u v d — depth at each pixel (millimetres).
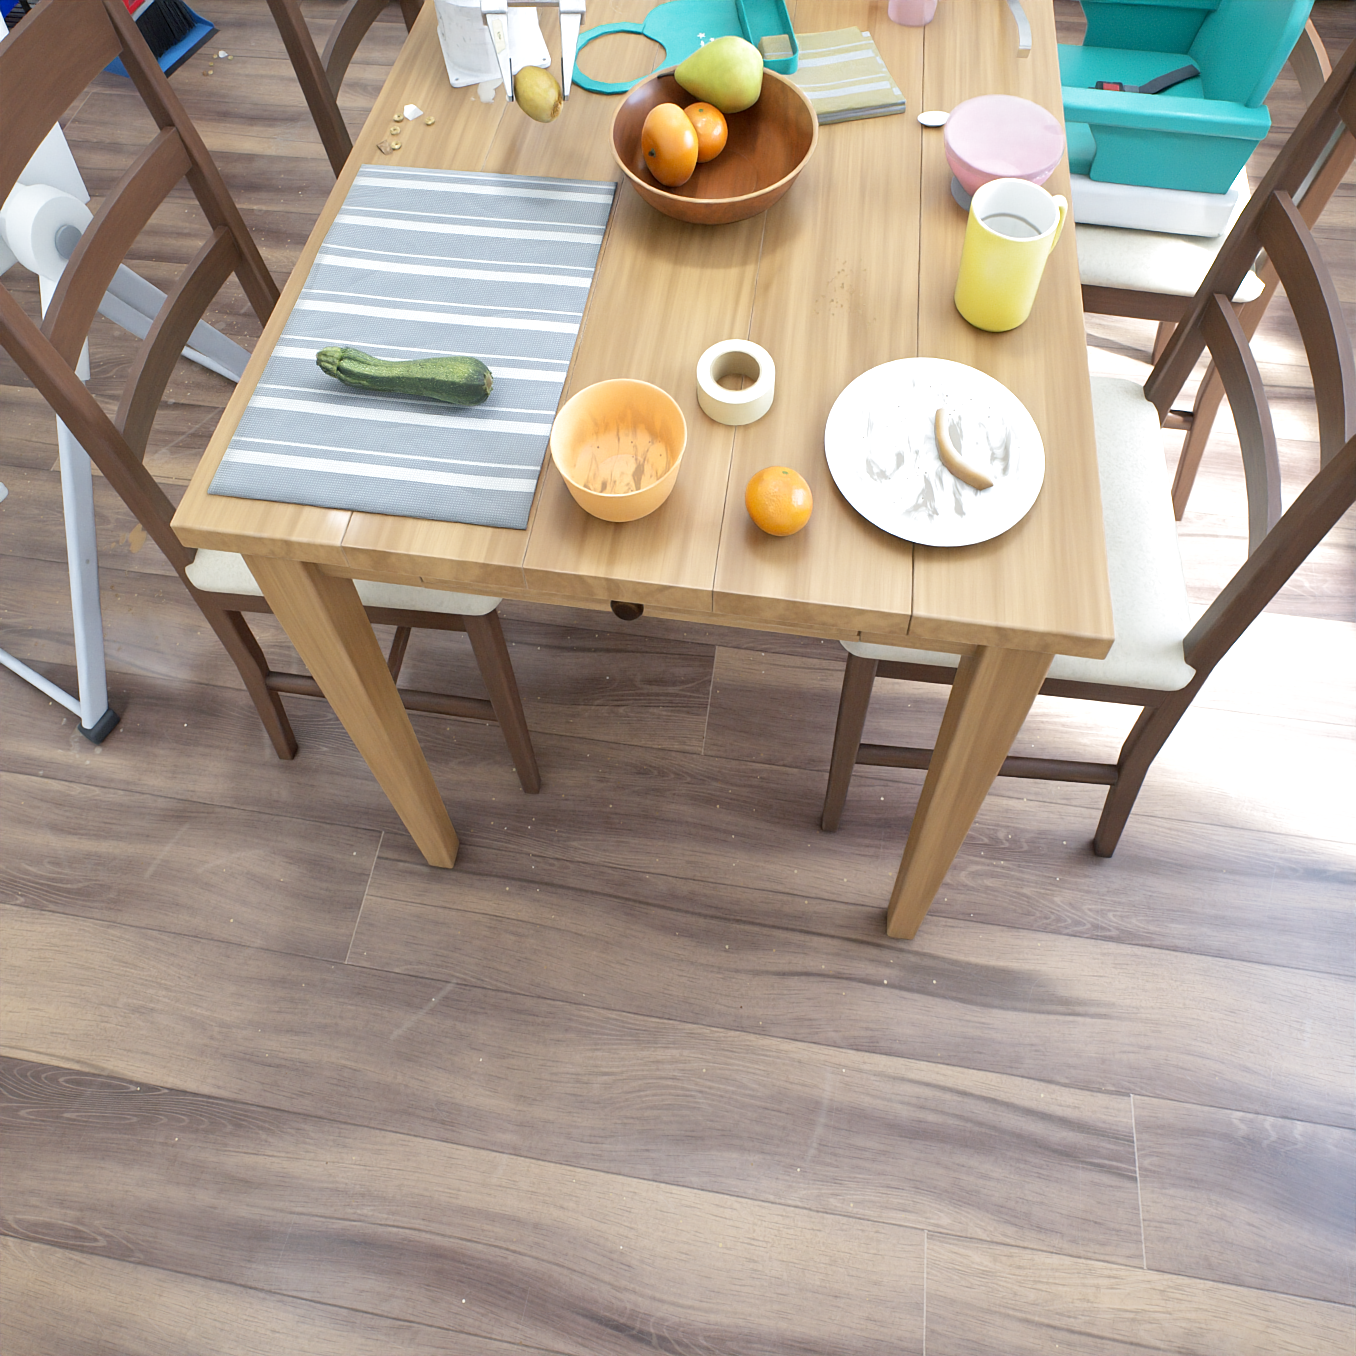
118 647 1724
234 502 875
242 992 1426
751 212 1000
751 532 844
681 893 1485
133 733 1639
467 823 1547
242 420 919
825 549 833
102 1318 1230
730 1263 1246
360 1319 1224
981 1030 1377
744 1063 1364
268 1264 1256
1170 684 1110
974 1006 1393
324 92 1430
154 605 1767
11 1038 1401
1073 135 1429
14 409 2017
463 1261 1253
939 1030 1379
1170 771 1561
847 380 929
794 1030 1384
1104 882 1476
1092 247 1447
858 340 954
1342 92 980
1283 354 2004
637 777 1579
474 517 855
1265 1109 1318
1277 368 1985
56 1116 1348
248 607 1269
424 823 1381
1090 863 1491
